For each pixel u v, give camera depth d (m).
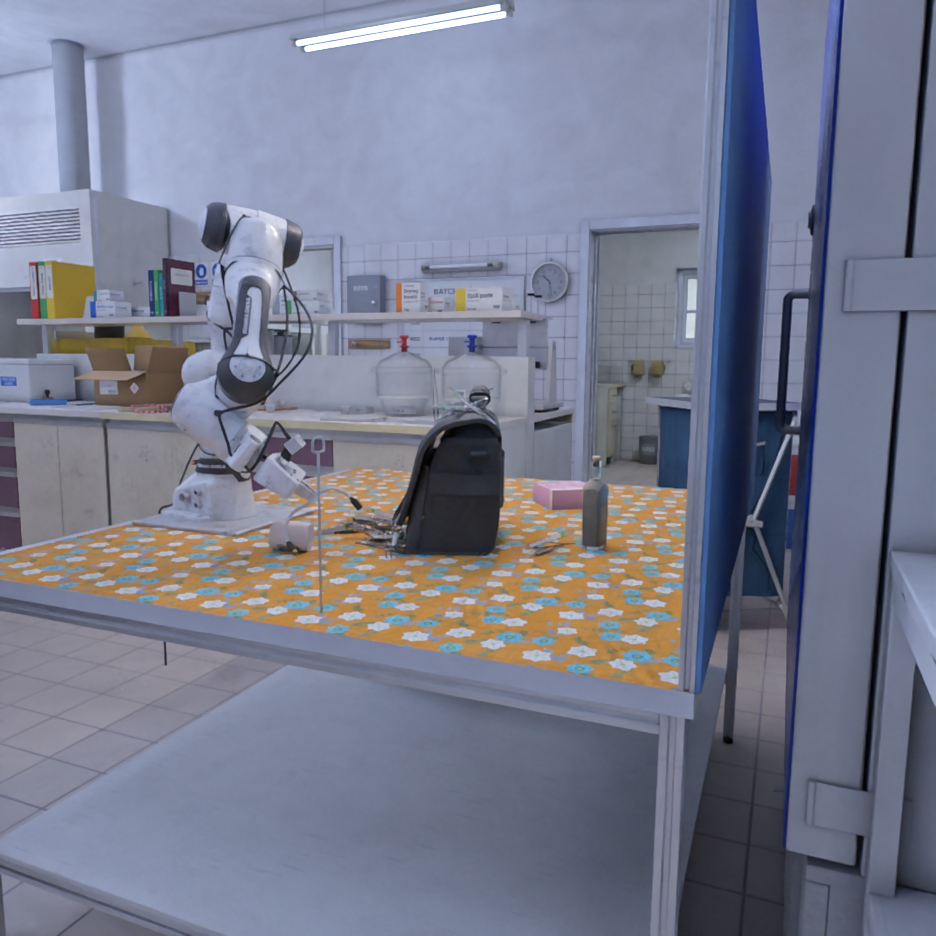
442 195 5.780
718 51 0.800
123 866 1.390
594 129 5.295
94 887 1.336
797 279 4.911
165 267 3.922
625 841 1.476
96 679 2.748
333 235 6.179
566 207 5.432
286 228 1.656
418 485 1.507
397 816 1.550
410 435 2.916
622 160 5.247
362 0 5.743
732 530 1.301
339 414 3.403
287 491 1.392
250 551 1.522
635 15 5.106
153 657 2.955
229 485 1.775
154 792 1.628
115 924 1.559
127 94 6.810
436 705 2.052
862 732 0.977
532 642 1.041
